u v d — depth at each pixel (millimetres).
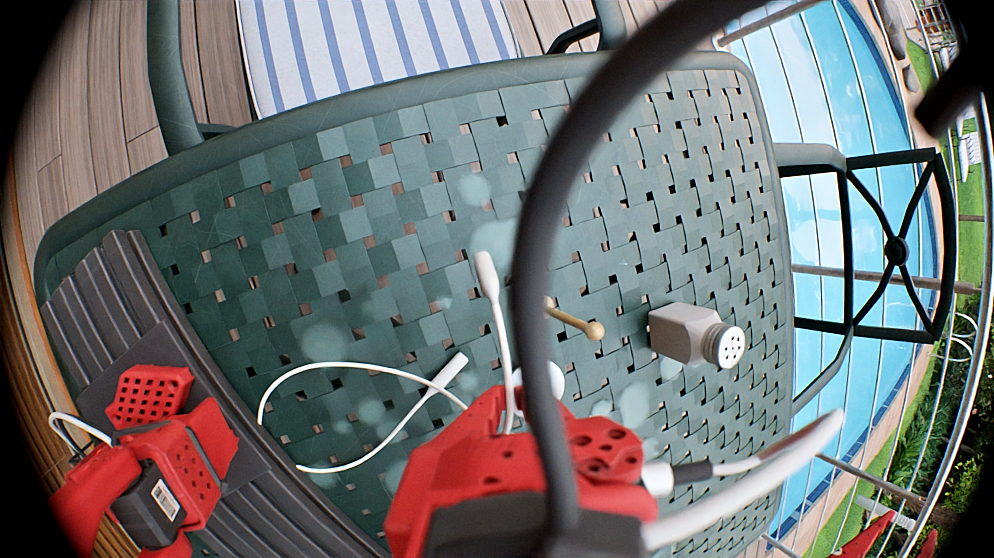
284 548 234
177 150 274
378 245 283
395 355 295
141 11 615
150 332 187
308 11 438
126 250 184
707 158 384
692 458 429
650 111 352
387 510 304
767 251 435
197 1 686
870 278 1001
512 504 56
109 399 174
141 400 172
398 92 273
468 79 290
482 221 308
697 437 425
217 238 239
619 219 350
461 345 312
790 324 473
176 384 188
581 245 340
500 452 87
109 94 626
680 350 329
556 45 497
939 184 452
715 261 401
